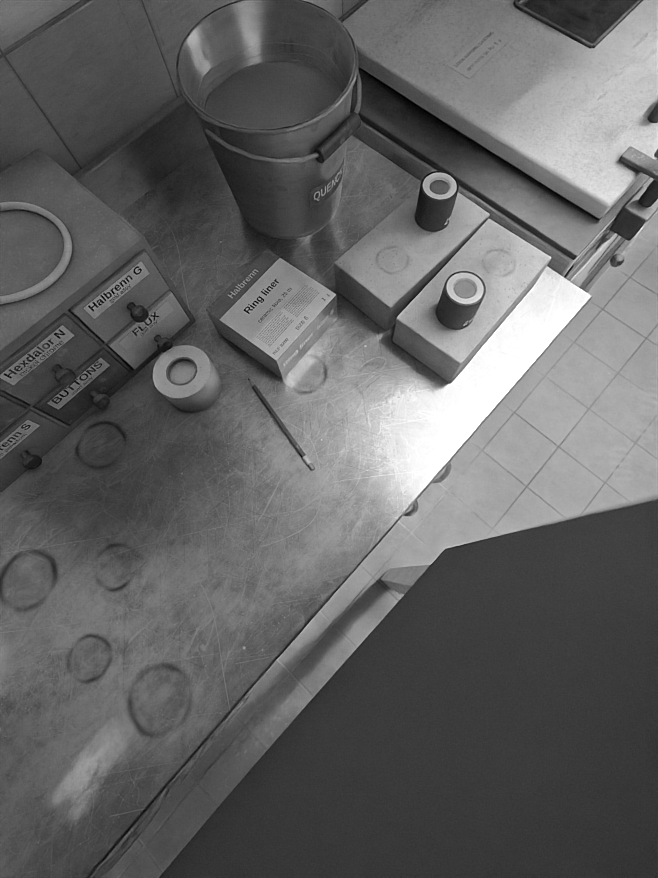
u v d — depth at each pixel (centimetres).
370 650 43.7
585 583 16.4
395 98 75.7
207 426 61.4
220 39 57.7
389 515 57.5
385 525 57.1
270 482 59.0
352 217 71.2
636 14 75.2
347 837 16.9
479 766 13.2
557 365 159.6
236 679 52.3
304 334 59.5
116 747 50.5
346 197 72.4
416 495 58.2
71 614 54.6
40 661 53.2
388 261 61.1
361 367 63.5
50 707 51.8
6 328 46.3
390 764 18.6
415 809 14.3
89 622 54.3
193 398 57.8
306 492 58.5
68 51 55.0
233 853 28.9
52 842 48.2
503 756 12.6
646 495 145.7
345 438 60.5
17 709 51.8
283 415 61.6
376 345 64.5
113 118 63.3
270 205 62.5
